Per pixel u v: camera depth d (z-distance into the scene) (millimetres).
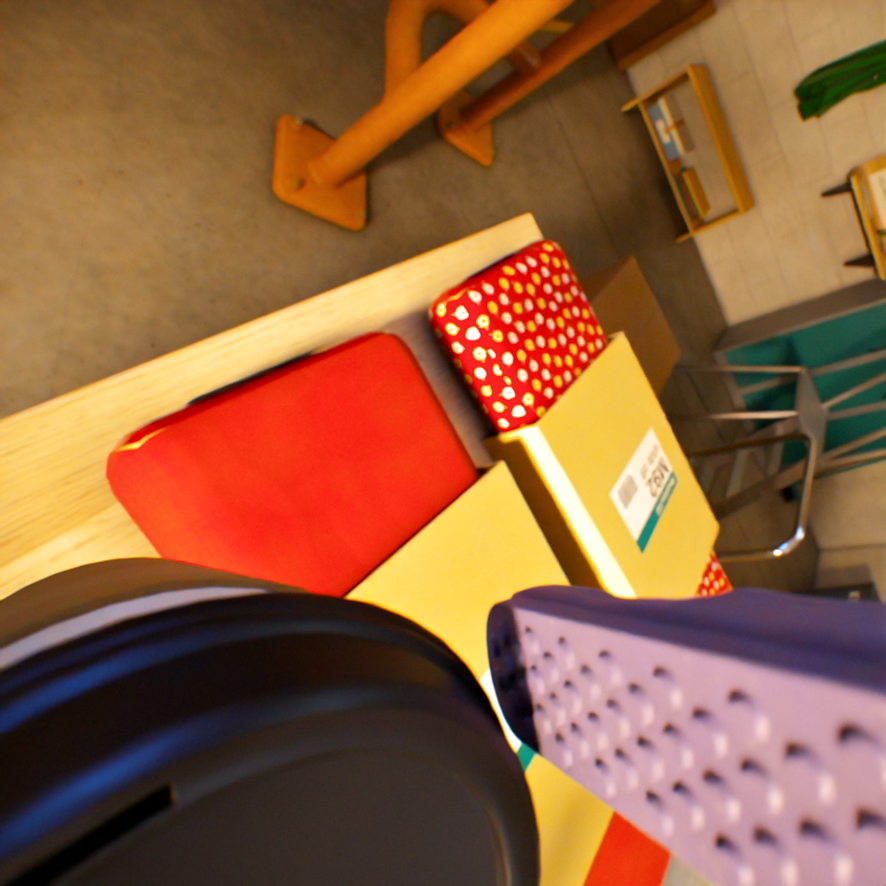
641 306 1458
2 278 948
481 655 398
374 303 475
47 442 292
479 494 428
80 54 1107
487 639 76
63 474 295
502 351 500
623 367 645
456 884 55
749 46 3025
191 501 287
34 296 976
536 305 552
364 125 1310
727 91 3167
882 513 4056
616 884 472
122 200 1113
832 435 3428
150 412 331
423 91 1211
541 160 2379
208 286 1208
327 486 343
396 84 1258
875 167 3048
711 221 3408
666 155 3231
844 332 3104
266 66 1430
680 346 3128
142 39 1205
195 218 1215
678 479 696
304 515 328
